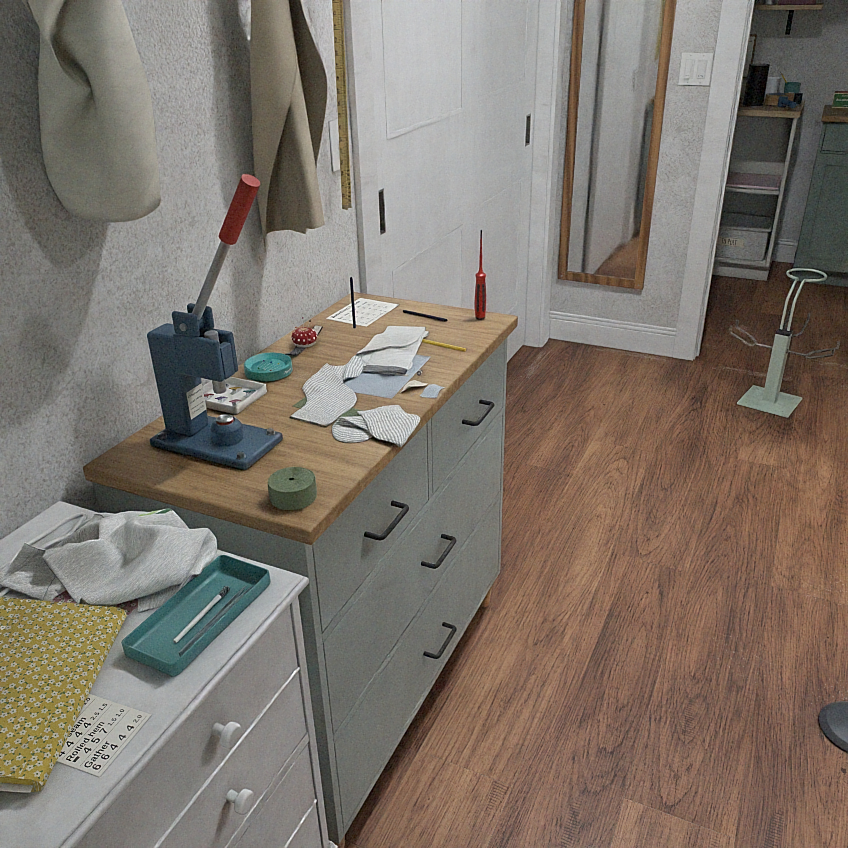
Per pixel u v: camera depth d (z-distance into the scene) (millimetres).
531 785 1753
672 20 3059
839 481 2756
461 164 2631
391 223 2263
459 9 2399
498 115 2960
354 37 1834
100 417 1377
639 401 3297
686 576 2344
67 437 1319
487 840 1644
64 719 870
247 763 1082
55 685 906
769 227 4460
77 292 1282
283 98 1510
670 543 2479
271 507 1211
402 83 2168
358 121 1919
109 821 843
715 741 1842
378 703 1583
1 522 1233
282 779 1186
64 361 1284
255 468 1308
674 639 2125
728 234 4496
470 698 1967
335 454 1341
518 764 1800
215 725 990
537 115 3316
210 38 1444
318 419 1437
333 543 1276
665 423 3134
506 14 2847
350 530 1323
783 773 1765
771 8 4031
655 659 2064
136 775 844
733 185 4386
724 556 2419
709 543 2475
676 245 3450
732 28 2993
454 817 1690
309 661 1317
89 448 1367
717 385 3408
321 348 1724
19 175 1149
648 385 3422
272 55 1475
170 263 1460
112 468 1318
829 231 4281
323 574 1265
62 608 1010
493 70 2836
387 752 1682
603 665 2051
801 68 4344
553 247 3688
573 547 2472
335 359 1673
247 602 1044
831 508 2620
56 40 1069
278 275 1773
